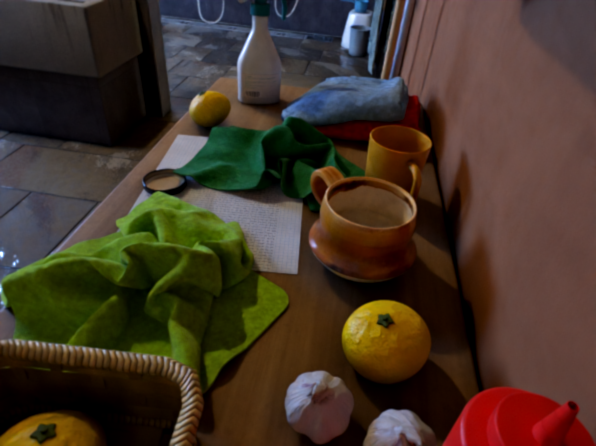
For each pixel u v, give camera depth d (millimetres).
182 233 452
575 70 293
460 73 617
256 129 724
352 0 3828
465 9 646
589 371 230
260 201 554
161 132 2330
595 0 281
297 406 299
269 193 570
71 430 257
